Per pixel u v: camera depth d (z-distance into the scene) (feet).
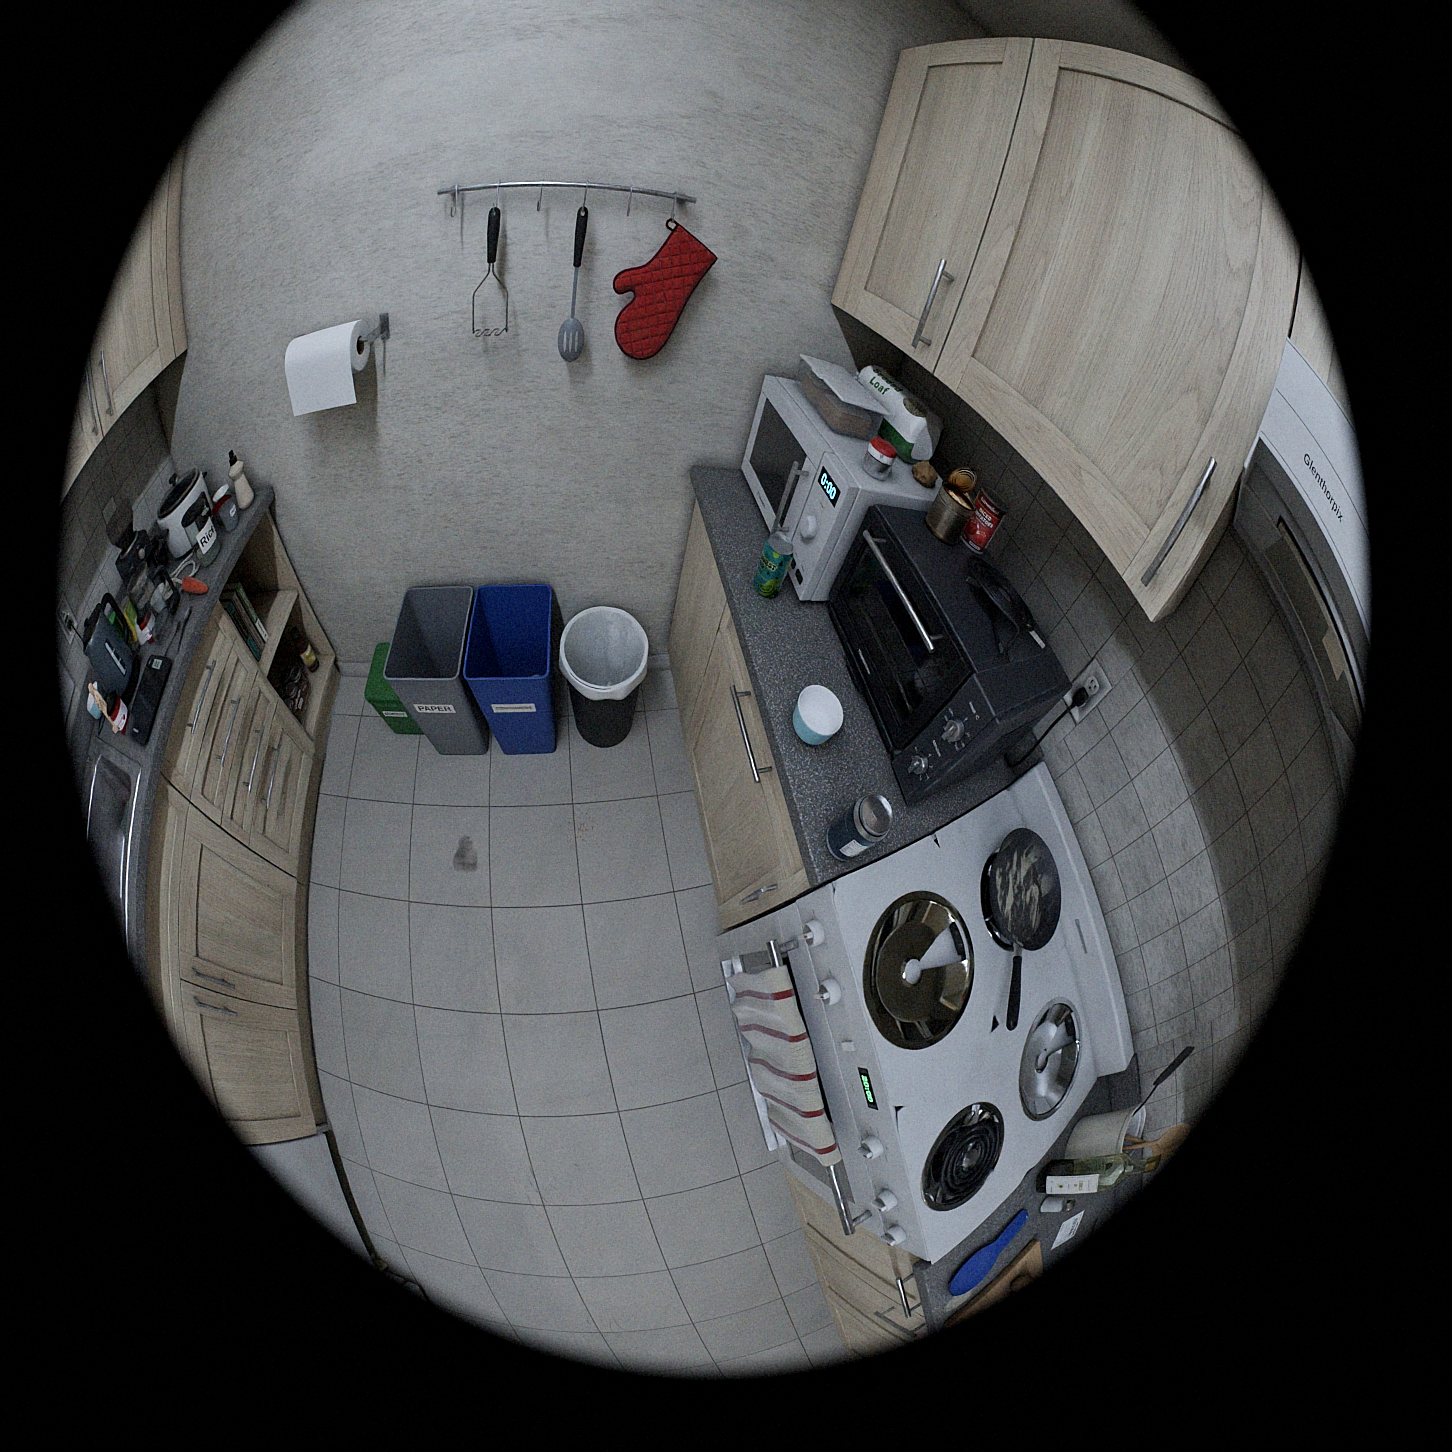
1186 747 1.136
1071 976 1.405
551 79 1.453
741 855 3.175
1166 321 0.692
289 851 2.268
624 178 2.141
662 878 4.226
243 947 1.022
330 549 3.194
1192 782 1.043
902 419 2.851
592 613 4.655
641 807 4.718
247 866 1.504
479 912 3.375
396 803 3.730
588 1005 3.109
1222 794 0.791
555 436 3.395
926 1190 0.641
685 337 3.122
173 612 1.189
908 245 2.153
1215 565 0.995
